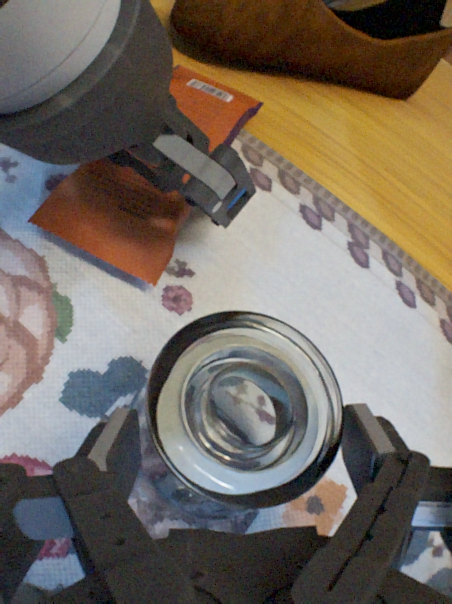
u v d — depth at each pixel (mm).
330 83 416
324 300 273
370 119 403
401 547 84
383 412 247
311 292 274
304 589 59
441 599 60
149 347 227
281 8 310
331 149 356
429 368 273
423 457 106
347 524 77
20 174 255
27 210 244
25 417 192
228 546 82
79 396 204
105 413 204
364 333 270
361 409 142
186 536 87
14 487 99
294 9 311
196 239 268
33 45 94
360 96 422
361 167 356
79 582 71
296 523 202
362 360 260
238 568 75
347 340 264
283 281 271
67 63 109
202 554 79
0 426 186
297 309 264
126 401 210
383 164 370
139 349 225
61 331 217
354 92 423
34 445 187
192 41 351
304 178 326
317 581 60
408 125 425
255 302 258
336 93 409
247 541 83
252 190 214
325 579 61
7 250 229
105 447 123
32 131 124
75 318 223
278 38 334
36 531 104
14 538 102
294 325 258
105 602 65
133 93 136
